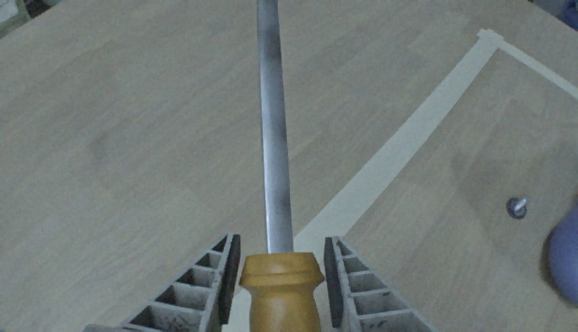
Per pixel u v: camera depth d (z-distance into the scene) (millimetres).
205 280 97
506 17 560
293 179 348
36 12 920
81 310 263
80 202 321
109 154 354
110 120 380
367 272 97
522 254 308
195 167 350
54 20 497
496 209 337
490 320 272
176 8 510
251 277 103
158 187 335
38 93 402
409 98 420
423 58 467
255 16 502
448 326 270
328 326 270
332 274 100
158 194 331
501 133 397
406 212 332
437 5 555
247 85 419
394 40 486
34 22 496
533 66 482
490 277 295
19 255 283
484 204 340
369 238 316
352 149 372
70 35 472
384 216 329
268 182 116
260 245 308
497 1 592
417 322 78
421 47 481
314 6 524
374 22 509
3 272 271
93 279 279
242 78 425
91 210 317
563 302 278
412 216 330
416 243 314
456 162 368
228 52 452
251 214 325
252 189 339
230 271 100
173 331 81
